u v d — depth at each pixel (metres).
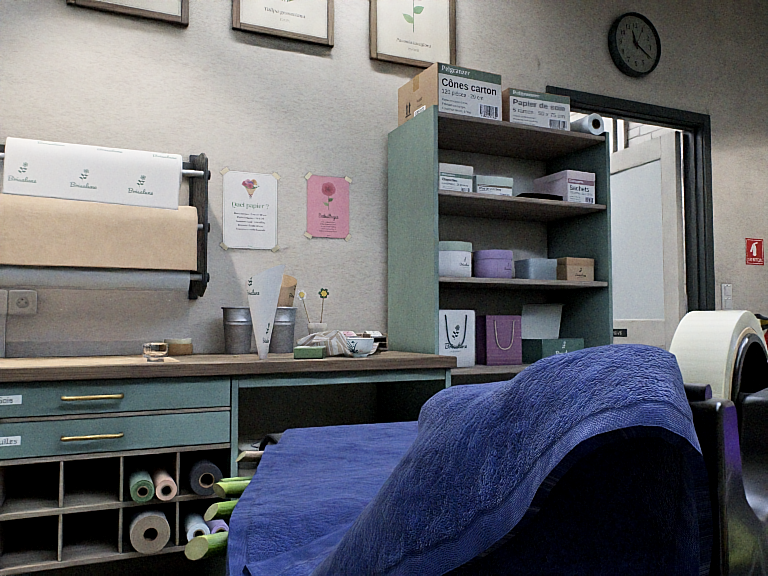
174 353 2.253
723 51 3.690
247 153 2.541
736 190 3.682
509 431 0.234
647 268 3.890
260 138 2.565
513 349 2.634
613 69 3.343
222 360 1.919
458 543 0.234
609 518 0.214
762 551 0.234
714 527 0.203
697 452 0.175
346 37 2.736
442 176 2.442
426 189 2.421
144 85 2.394
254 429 2.441
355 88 2.743
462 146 2.807
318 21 2.675
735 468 0.211
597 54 3.303
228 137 2.513
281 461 0.499
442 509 0.245
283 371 1.896
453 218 2.855
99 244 2.008
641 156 3.925
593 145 2.789
